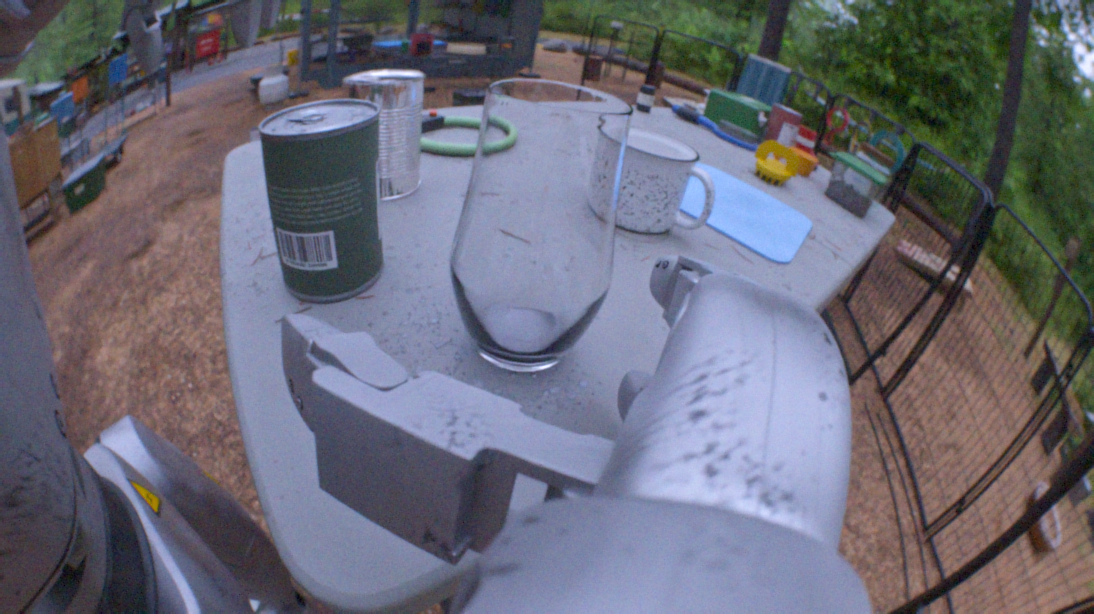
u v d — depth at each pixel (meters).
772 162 0.655
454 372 0.226
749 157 0.743
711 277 0.095
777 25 4.482
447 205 0.370
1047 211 3.945
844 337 1.518
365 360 0.081
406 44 1.884
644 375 0.197
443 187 0.398
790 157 0.617
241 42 0.138
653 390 0.062
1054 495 0.126
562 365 0.245
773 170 0.608
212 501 0.221
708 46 7.905
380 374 0.077
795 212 0.535
